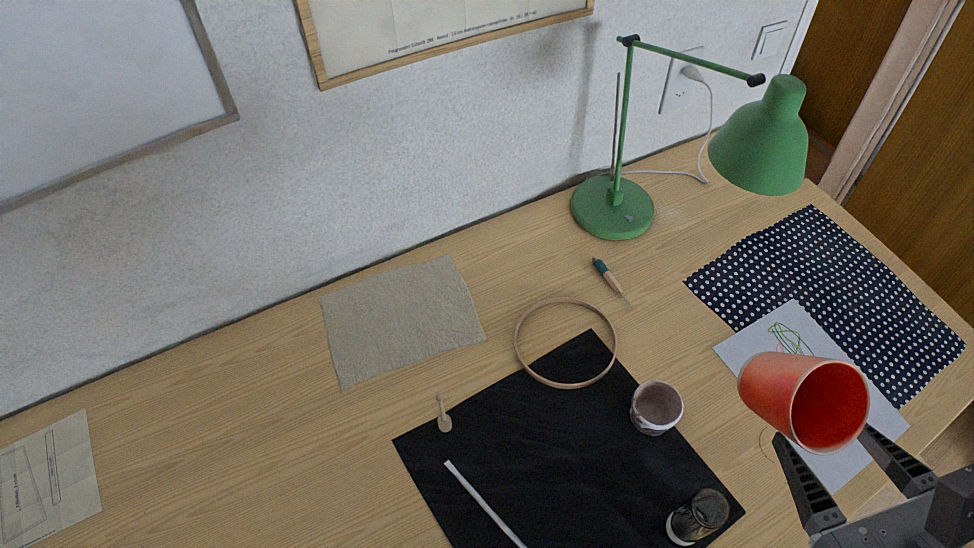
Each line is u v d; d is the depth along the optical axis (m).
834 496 0.710
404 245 1.033
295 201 0.835
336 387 0.859
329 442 0.801
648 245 1.020
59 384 0.850
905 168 1.766
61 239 0.673
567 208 1.087
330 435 0.808
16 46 0.481
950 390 0.796
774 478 0.735
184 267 0.818
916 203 1.769
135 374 0.878
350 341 0.911
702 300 0.937
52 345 0.786
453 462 0.776
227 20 0.590
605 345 0.889
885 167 1.845
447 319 0.933
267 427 0.817
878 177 1.890
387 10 0.671
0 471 0.760
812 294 0.934
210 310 0.910
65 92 0.542
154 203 0.713
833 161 2.075
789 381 0.399
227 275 0.874
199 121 0.655
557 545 0.697
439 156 0.912
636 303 0.940
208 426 0.818
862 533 0.310
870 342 0.865
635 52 0.943
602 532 0.705
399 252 1.041
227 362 0.891
